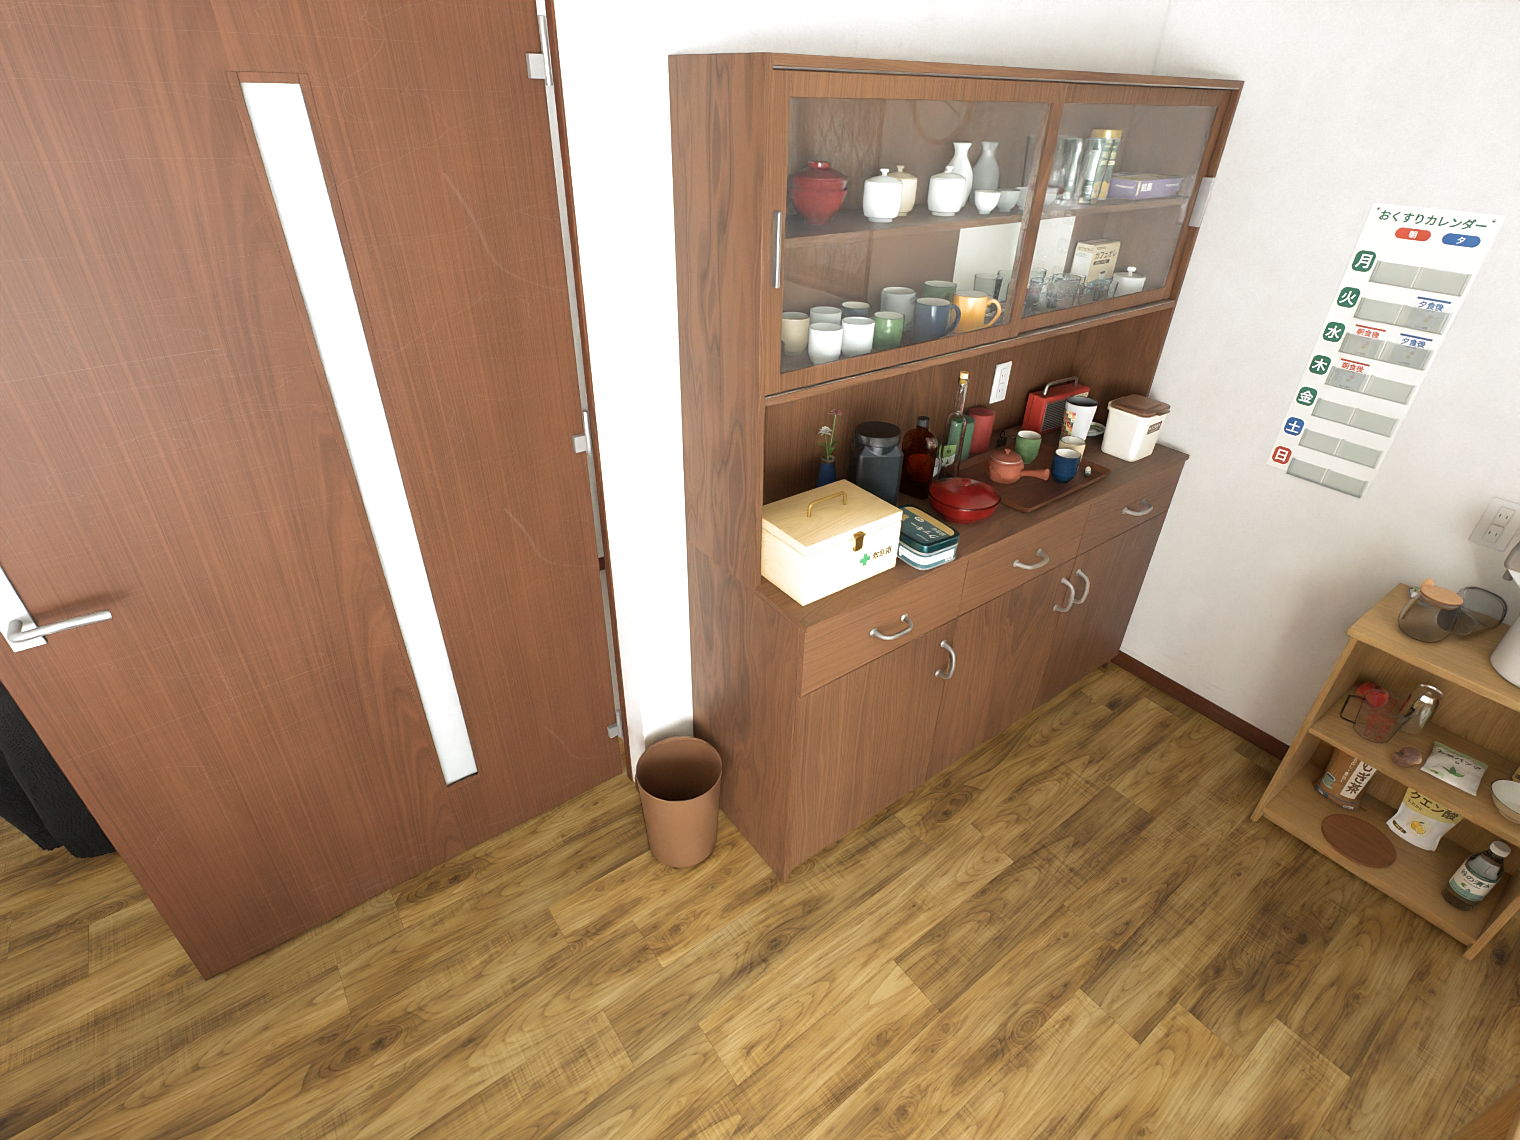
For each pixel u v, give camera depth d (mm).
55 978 1713
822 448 1936
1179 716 2529
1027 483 2060
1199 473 2310
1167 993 1744
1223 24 1919
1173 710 2553
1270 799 2139
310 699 1564
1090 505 2030
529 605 1788
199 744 1468
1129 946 1838
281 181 1176
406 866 1913
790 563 1542
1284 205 1932
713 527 1677
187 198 1109
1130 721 2503
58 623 1192
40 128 992
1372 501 1973
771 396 1404
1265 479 2165
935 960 1797
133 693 1358
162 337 1162
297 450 1344
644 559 1756
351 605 1528
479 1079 1560
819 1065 1597
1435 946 1857
